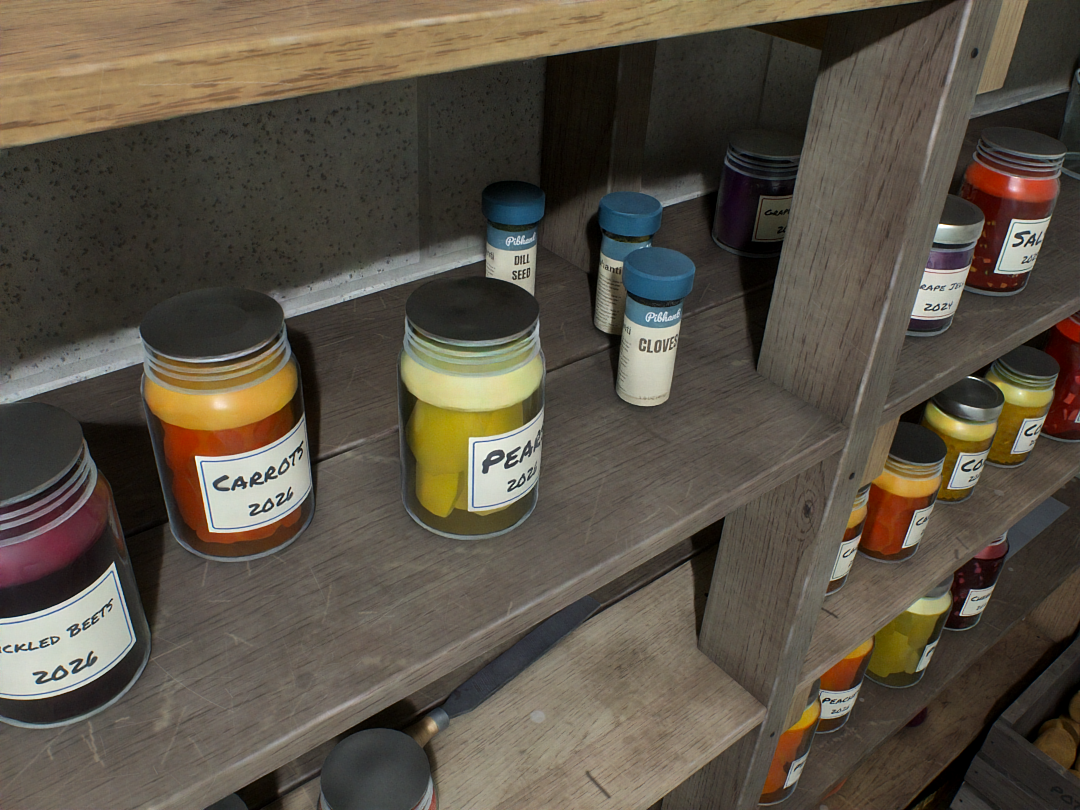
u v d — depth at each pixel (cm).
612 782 75.6
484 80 75.7
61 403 62.7
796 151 82.3
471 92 75.4
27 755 41.1
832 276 62.5
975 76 53.6
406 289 78.2
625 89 72.8
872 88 55.8
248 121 64.8
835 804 146.2
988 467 112.9
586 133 76.8
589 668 85.0
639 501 57.8
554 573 52.4
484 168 79.9
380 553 52.9
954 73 51.9
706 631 85.7
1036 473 112.5
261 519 50.1
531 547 54.0
